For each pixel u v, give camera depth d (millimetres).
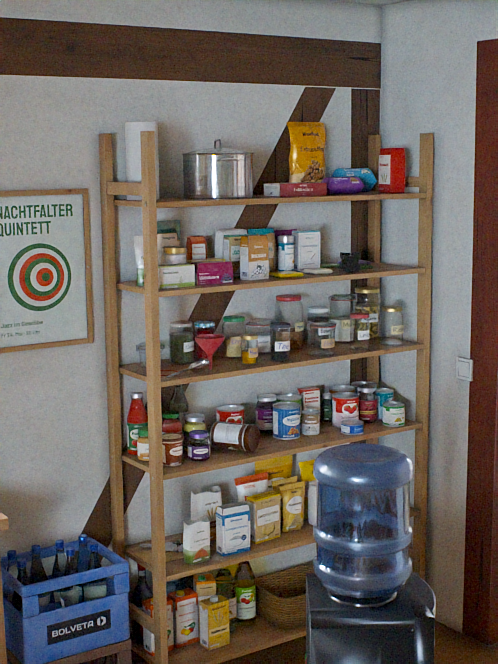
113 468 3639
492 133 3673
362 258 4189
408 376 4171
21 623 3239
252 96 3799
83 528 3642
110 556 3487
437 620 4172
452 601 4088
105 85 3470
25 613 3219
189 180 3495
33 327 3432
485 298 3782
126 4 3473
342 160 4070
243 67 3760
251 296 3913
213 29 3672
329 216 4070
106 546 3703
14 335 3398
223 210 3794
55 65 3361
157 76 3572
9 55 3272
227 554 3639
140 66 3531
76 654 3343
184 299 3751
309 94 3939
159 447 3375
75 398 3560
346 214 4116
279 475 4000
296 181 3842
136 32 3506
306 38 3897
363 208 4159
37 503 3531
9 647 3359
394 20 4028
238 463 3562
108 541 3705
